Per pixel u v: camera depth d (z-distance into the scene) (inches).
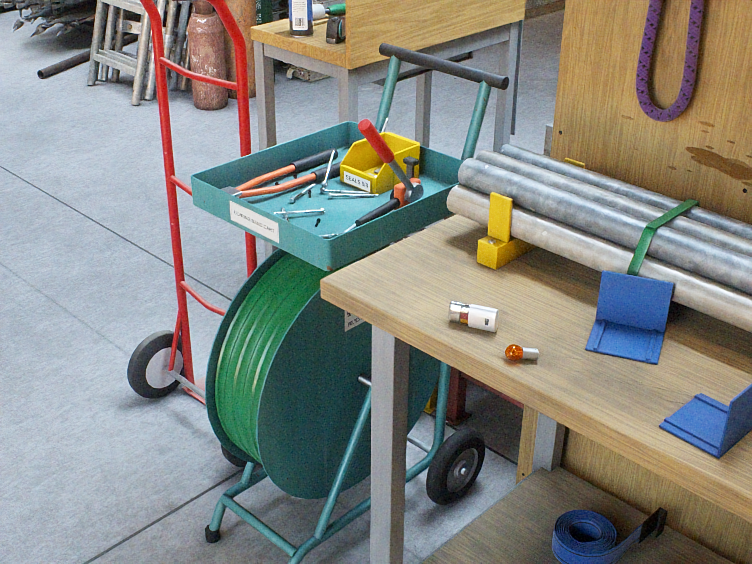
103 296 124.75
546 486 82.31
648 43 64.00
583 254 56.58
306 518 89.72
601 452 82.65
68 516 89.41
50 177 158.21
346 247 66.47
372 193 77.16
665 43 64.98
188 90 197.65
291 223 67.04
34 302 123.23
